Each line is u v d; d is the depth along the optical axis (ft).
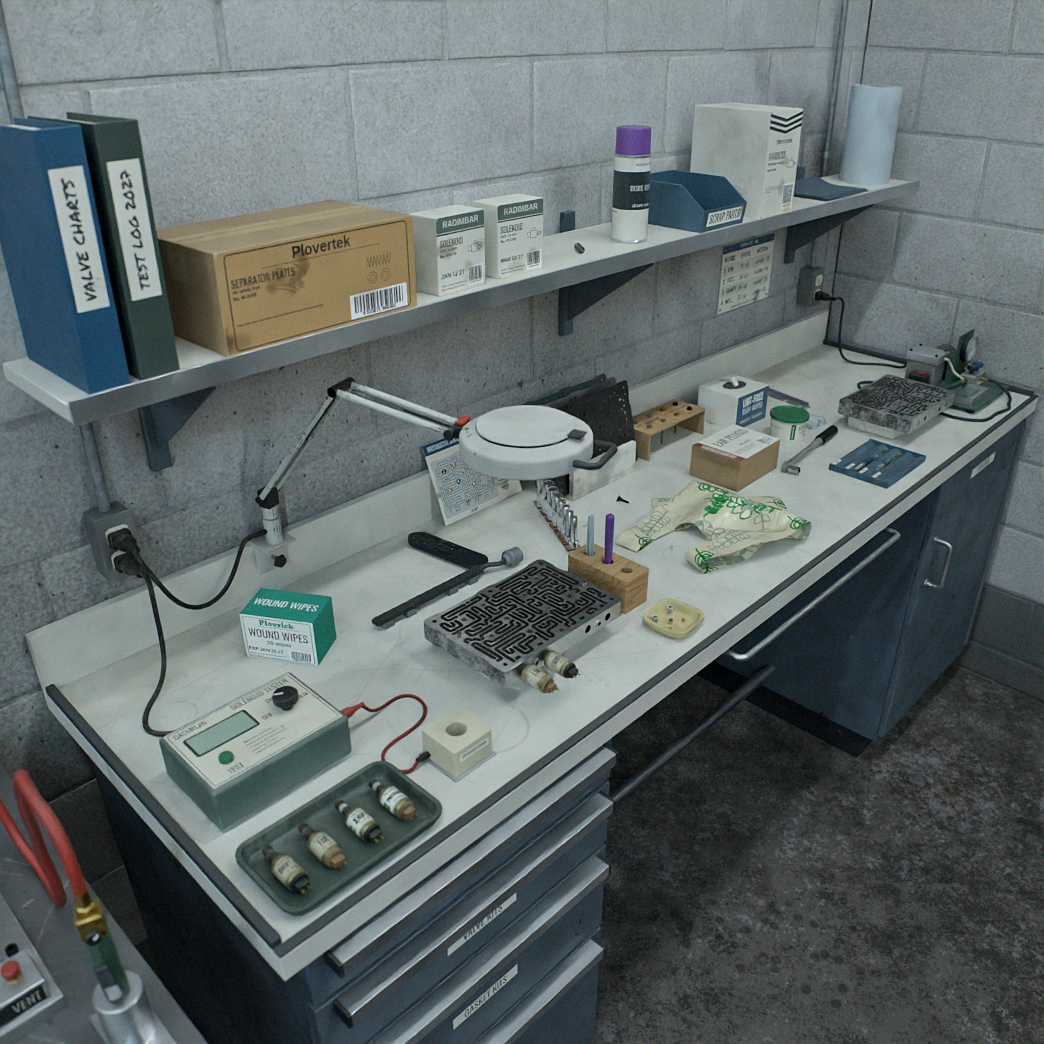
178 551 4.844
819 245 8.636
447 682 4.567
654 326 7.196
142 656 4.750
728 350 7.965
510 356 6.155
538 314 6.210
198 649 4.804
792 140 6.280
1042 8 7.018
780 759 8.366
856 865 7.297
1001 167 7.649
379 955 3.700
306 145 4.588
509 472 3.832
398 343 5.440
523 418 4.060
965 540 7.854
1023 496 8.480
